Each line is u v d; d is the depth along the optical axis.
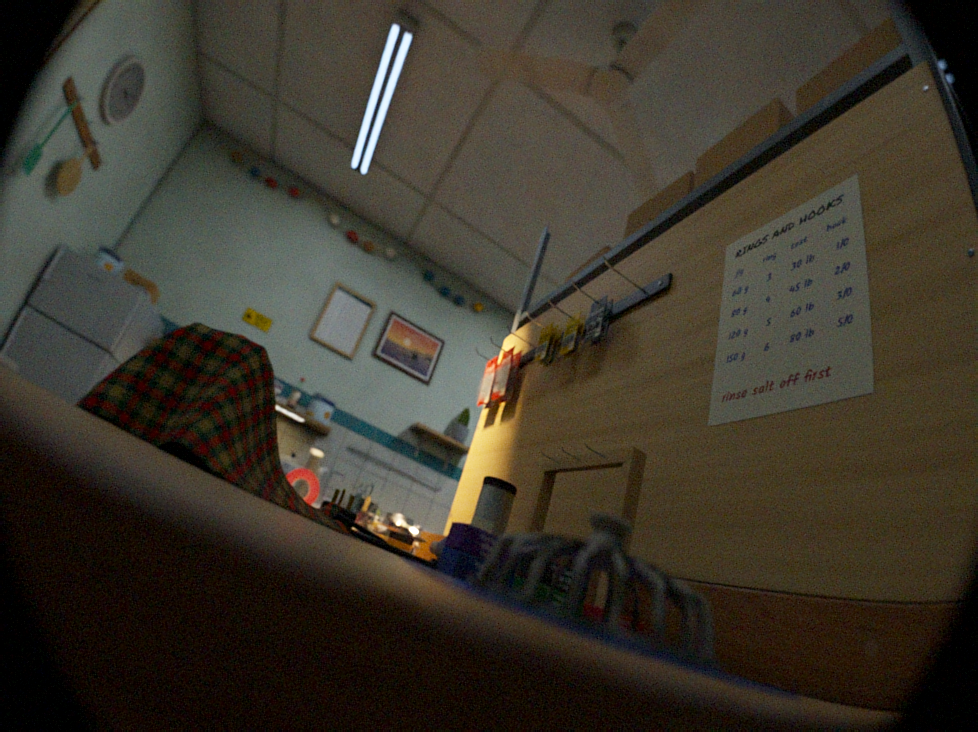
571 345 0.966
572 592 0.182
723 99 2.029
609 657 0.075
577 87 1.863
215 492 0.090
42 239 2.097
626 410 0.765
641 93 2.156
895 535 0.345
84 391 2.191
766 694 0.130
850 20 1.530
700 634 0.220
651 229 0.982
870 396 0.415
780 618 0.354
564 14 1.964
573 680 0.068
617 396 0.804
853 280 0.479
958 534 0.296
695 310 0.713
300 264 3.481
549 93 2.327
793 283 0.558
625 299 0.902
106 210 2.618
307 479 1.211
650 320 0.811
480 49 1.872
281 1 2.312
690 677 0.097
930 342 0.377
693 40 1.862
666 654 0.167
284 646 0.052
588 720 0.067
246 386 0.384
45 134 1.769
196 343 0.388
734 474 0.527
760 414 0.527
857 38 1.575
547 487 0.727
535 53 2.168
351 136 3.053
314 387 3.332
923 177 0.435
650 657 0.153
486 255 3.672
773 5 1.623
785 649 0.338
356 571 0.059
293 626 0.053
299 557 0.056
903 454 0.365
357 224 3.762
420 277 3.913
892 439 0.380
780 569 0.428
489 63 1.906
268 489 0.384
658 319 0.791
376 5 2.198
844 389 0.443
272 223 3.450
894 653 0.265
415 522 3.441
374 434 3.450
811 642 0.323
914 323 0.398
